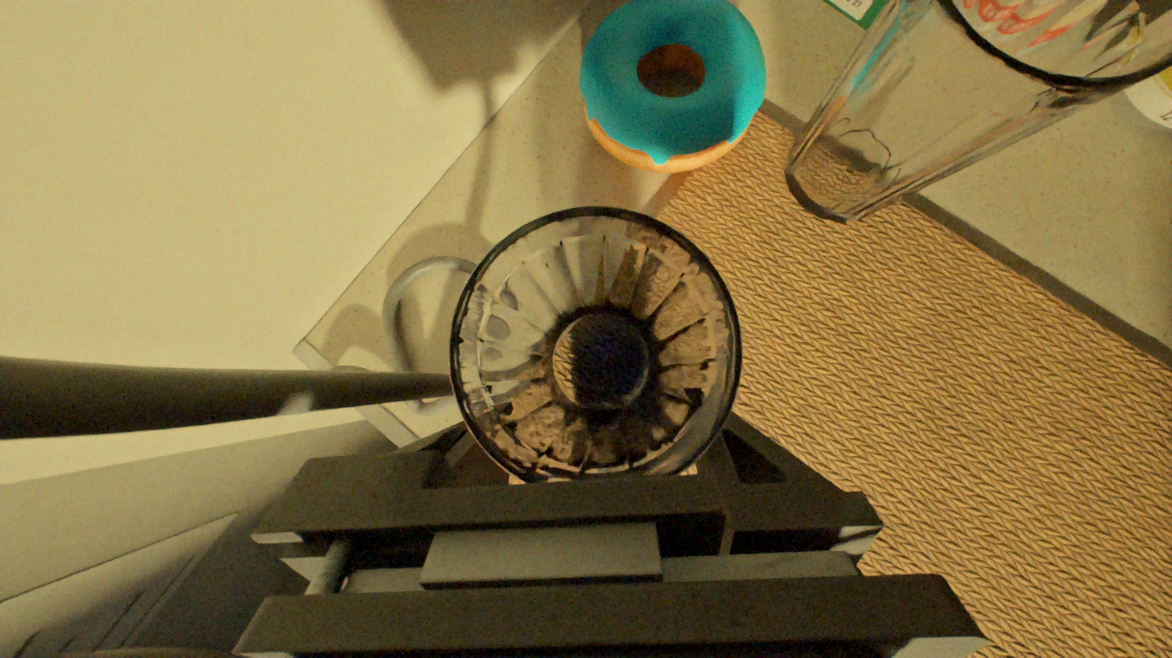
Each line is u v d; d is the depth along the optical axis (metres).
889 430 0.179
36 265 0.104
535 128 0.215
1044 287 0.189
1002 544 0.170
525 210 0.208
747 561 0.061
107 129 0.099
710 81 0.175
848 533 0.081
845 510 0.082
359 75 0.143
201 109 0.112
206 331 0.156
